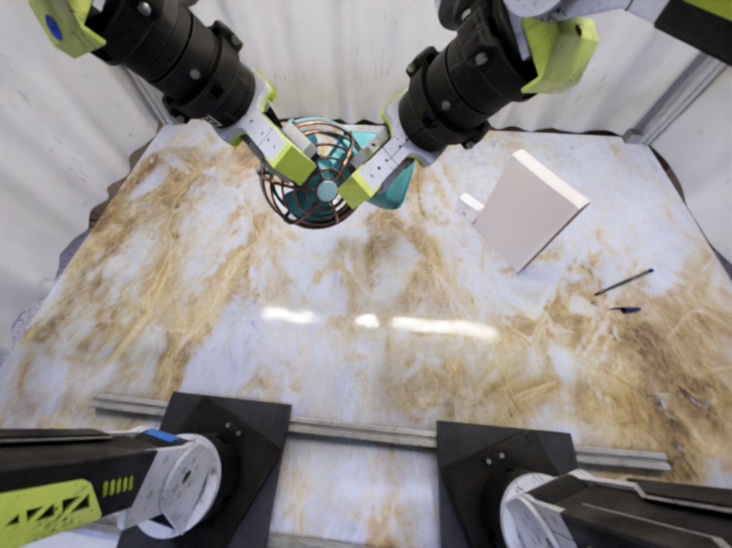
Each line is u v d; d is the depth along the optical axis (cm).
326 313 52.3
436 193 66.2
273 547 35.3
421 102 20.3
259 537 35.1
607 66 62.3
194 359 48.7
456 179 68.3
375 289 54.5
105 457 18.3
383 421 43.5
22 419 44.5
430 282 54.9
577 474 26.3
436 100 19.8
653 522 15.2
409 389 45.6
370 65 67.7
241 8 60.0
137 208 66.1
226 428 39.9
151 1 15.3
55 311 53.7
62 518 16.0
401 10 58.6
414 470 40.3
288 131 25.5
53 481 15.3
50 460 15.3
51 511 15.5
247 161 73.1
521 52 14.9
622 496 20.3
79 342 50.6
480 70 16.3
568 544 21.2
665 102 65.8
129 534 35.4
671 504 17.0
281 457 39.3
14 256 50.5
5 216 50.4
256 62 69.0
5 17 47.4
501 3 14.8
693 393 44.1
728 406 43.1
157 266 58.2
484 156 72.0
